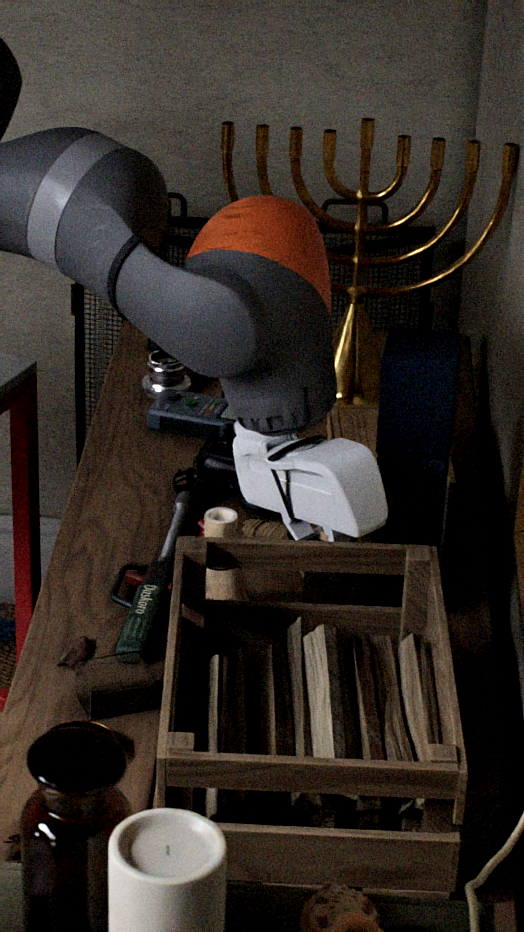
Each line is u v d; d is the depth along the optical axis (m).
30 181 1.778
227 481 2.070
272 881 1.492
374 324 2.894
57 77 2.917
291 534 1.970
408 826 1.530
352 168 2.924
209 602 1.757
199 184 2.968
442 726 1.550
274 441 1.812
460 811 1.445
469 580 1.914
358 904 1.171
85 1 2.856
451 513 1.973
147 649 1.793
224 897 1.120
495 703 1.729
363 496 1.707
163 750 1.452
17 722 1.706
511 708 1.809
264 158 2.172
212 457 2.084
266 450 1.803
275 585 1.907
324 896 1.171
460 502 2.053
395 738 1.568
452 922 1.221
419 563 1.692
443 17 2.797
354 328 2.228
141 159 1.782
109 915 1.132
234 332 1.660
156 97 2.912
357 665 1.643
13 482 2.571
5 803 1.605
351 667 1.661
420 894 1.486
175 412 2.183
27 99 2.940
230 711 1.624
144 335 2.435
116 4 2.852
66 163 1.770
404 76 2.846
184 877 1.086
